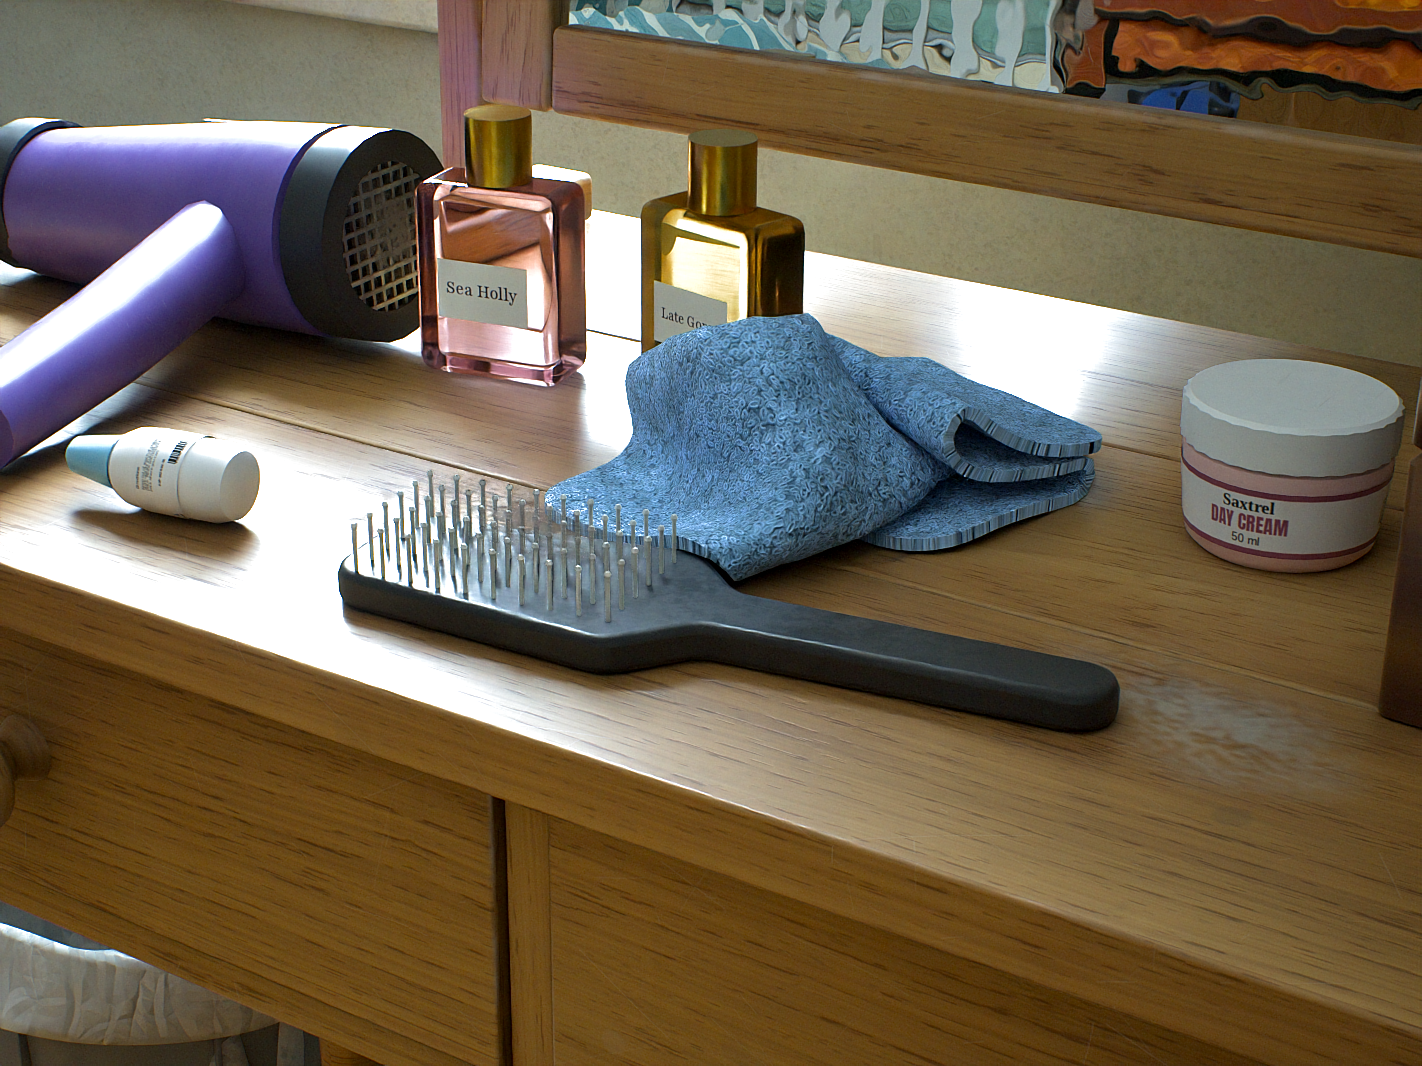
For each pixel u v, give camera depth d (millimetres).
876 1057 627
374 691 658
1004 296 978
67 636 723
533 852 677
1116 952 550
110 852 779
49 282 986
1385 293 1106
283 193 876
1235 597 714
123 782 763
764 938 635
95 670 752
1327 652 681
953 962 602
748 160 819
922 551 744
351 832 711
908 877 577
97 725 760
